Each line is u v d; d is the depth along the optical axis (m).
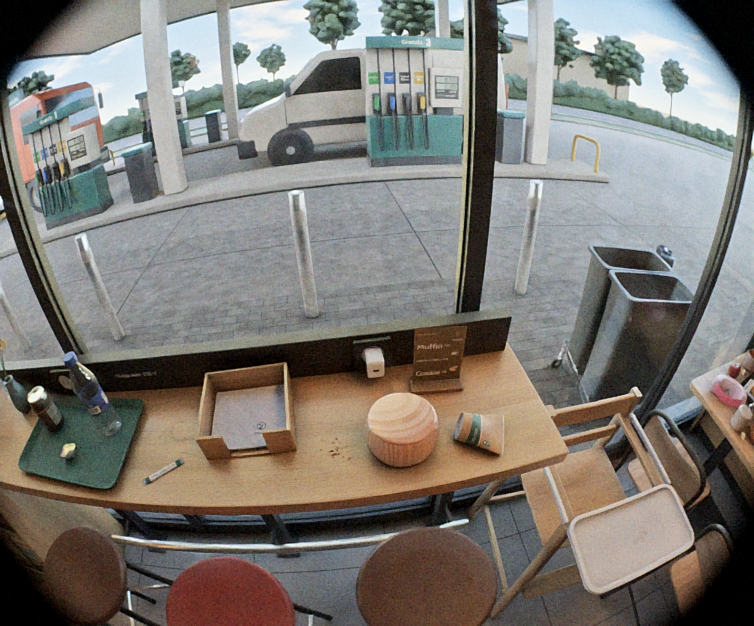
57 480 0.600
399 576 0.751
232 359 0.834
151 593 1.192
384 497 0.648
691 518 1.272
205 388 0.770
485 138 0.696
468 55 0.610
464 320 0.873
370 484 0.659
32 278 0.690
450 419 0.775
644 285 1.646
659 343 1.559
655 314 1.460
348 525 1.562
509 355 0.923
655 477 0.860
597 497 1.036
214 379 0.816
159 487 0.633
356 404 0.821
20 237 0.623
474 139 0.695
